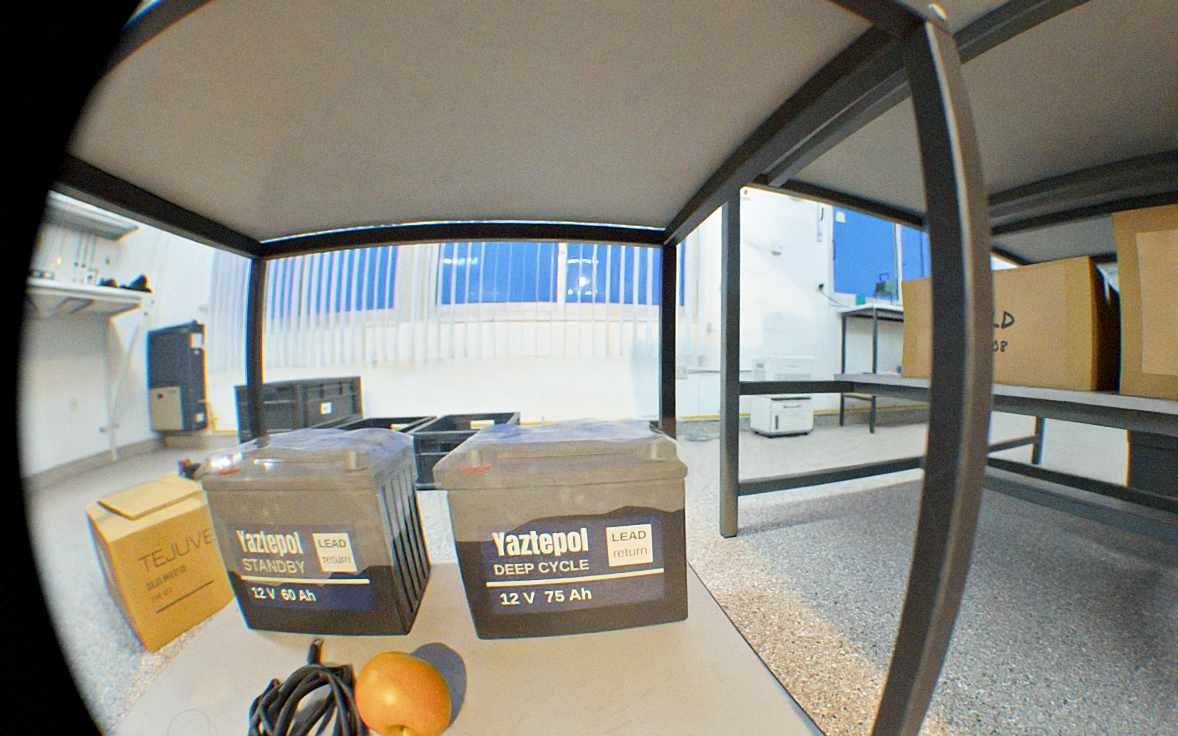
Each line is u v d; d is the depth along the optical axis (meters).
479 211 0.479
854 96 0.229
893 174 0.899
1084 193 0.761
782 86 0.259
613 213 0.548
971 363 0.160
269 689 0.161
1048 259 1.374
